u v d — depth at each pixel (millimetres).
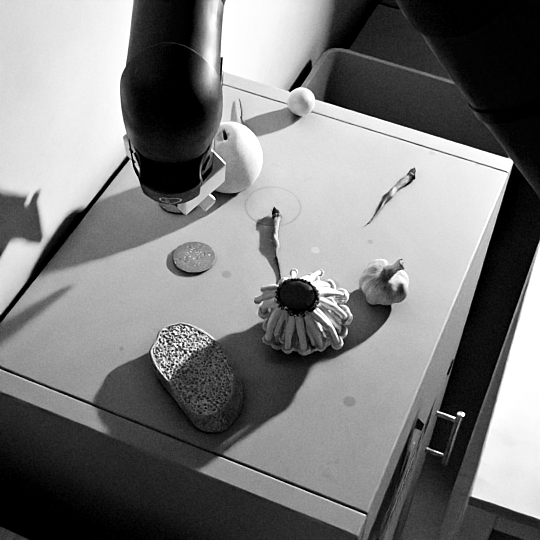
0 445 1198
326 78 2067
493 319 2518
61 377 1127
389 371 1154
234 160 1275
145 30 956
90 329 1172
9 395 1109
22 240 1177
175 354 1131
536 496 1049
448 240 1290
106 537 1256
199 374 1115
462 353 2445
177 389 1101
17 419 1136
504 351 1449
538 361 1162
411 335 1188
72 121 1194
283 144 1393
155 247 1259
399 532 1974
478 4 608
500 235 2705
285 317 1117
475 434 1602
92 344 1159
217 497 1076
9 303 1198
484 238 1354
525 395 1130
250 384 1133
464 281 1257
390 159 1383
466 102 1998
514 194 2810
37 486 1234
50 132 1154
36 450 1169
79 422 1091
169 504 1130
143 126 953
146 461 1084
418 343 1181
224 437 1087
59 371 1133
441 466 2241
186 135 959
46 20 1066
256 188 1335
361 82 2064
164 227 1282
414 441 1390
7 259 1158
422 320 1204
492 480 1059
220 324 1186
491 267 2630
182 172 1047
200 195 1152
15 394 1110
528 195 2810
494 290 2579
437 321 1204
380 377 1148
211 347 1139
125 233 1272
